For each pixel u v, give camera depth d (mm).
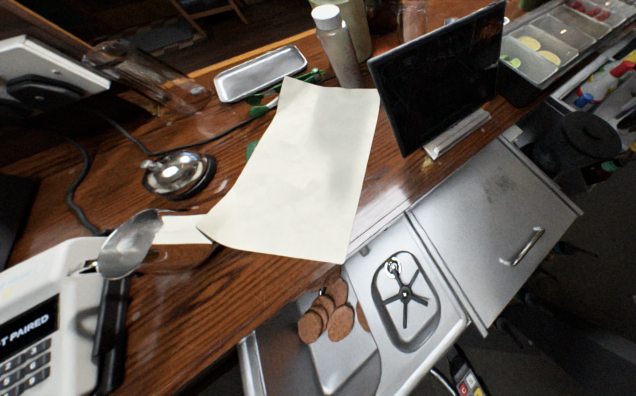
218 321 220
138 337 212
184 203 288
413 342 390
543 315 512
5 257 243
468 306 340
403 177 310
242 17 2294
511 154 504
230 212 273
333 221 274
